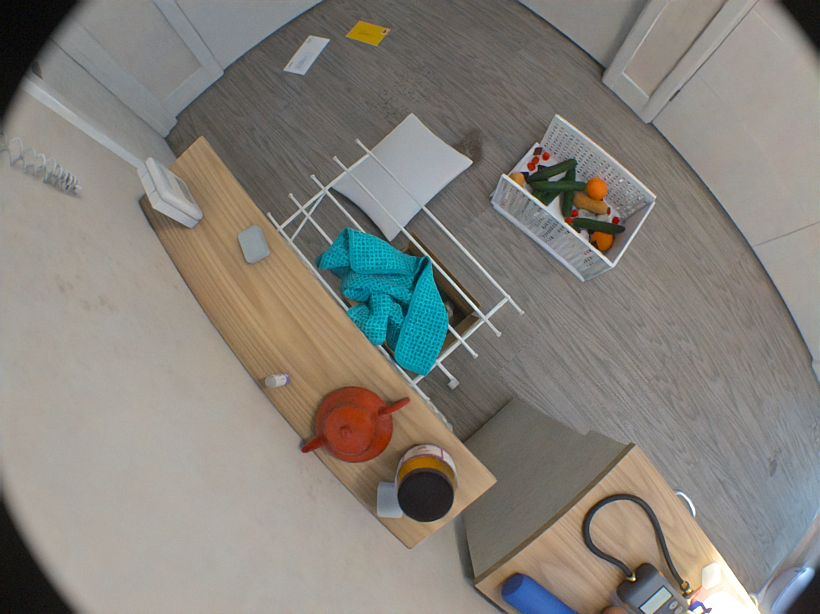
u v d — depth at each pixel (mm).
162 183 423
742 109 974
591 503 502
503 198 1320
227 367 460
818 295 1126
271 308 510
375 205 1323
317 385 501
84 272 287
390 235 1337
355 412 441
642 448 1320
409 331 638
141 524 175
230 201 526
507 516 637
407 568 429
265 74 1476
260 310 510
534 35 1490
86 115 453
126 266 378
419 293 631
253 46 1487
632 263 1386
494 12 1504
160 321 380
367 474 489
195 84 1404
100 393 221
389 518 483
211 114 1460
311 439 494
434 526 482
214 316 510
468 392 1346
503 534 588
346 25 1499
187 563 183
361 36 1489
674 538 492
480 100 1451
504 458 909
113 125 864
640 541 493
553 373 1350
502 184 1235
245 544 247
